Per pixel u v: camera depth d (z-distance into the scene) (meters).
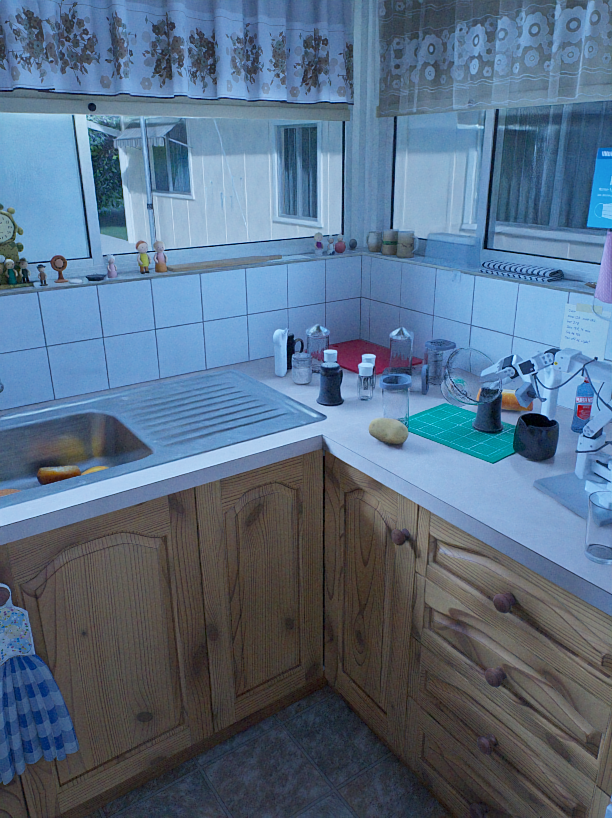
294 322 2.199
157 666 1.526
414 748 1.569
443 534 1.318
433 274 2.019
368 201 2.349
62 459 1.740
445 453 1.473
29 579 1.284
